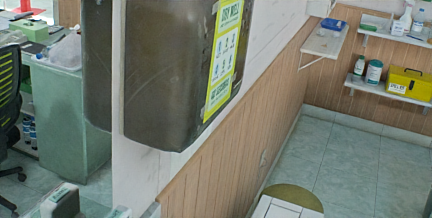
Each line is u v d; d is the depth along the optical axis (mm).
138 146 801
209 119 750
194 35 594
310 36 2736
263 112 1907
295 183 2685
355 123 3433
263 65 1680
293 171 2805
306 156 2989
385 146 3218
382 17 3054
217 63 707
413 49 3043
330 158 2993
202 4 597
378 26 3017
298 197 1870
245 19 801
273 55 1824
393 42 3085
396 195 2651
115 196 762
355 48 3218
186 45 595
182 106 638
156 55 614
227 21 700
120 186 771
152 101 648
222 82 762
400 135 3313
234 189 1739
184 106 639
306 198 1869
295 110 3155
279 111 2374
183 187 1094
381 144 3241
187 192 1138
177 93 627
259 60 1589
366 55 3202
